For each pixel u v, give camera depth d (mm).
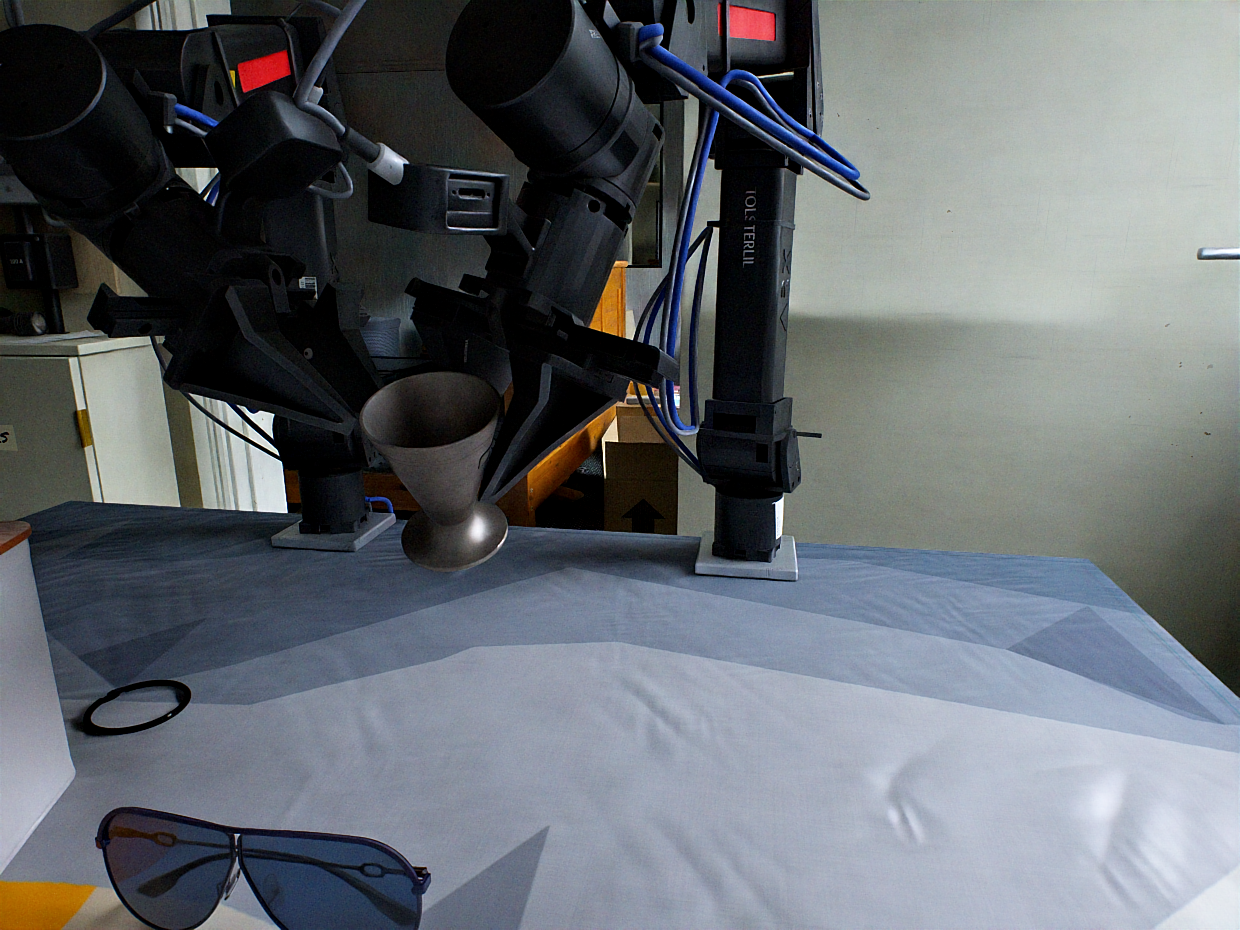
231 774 427
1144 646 563
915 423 1254
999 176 1136
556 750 447
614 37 353
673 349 492
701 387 1355
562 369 343
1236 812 395
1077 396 1170
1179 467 1148
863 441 1287
